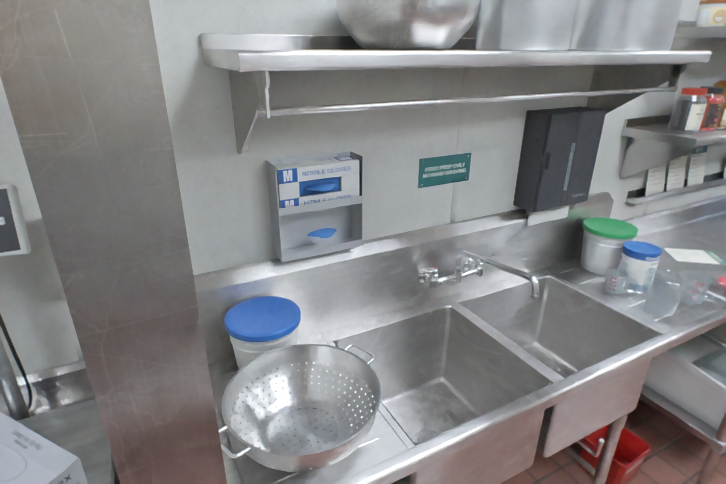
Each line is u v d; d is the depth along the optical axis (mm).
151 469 484
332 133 1311
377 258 1482
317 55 860
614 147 1951
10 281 1062
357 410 1096
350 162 1288
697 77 2054
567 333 1823
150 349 436
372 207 1470
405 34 982
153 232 398
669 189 2221
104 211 374
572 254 1990
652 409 2381
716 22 1642
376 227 1506
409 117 1414
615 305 1643
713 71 2096
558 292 1826
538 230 1820
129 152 367
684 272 1885
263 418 1095
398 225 1547
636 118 1928
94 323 402
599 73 1725
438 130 1484
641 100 1924
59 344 1164
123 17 333
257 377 1132
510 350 1397
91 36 329
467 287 1741
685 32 1654
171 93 1080
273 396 1141
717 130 1857
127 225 386
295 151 1278
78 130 345
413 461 997
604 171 1978
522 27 1166
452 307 1627
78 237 372
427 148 1489
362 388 1119
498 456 1267
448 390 1705
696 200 2451
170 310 431
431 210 1592
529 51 1103
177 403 471
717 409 1889
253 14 1102
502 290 1749
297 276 1362
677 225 2381
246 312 1240
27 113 327
